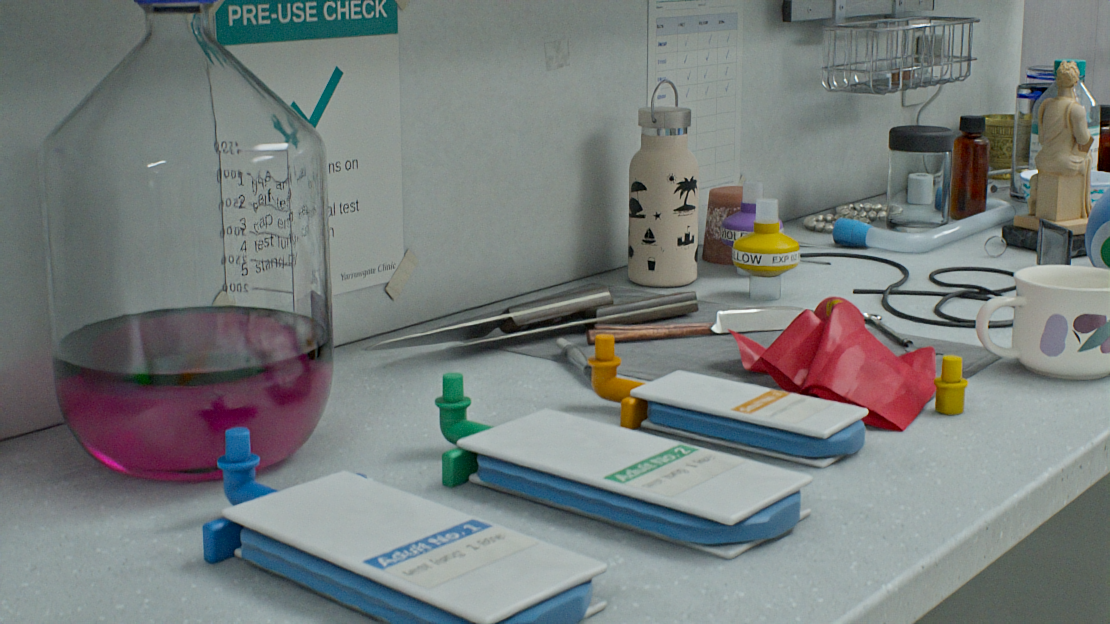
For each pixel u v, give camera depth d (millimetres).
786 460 1042
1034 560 1356
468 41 1414
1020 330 1245
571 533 914
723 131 1777
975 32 2296
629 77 1619
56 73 1080
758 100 1831
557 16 1511
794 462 1038
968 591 1401
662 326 1360
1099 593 1325
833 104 1979
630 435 1007
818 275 1611
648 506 903
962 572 917
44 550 889
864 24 1933
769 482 925
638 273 1559
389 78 1338
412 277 1396
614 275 1612
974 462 1038
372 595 783
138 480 1004
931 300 1500
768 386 1210
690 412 1078
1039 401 1174
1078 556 1331
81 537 909
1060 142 1705
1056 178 1710
